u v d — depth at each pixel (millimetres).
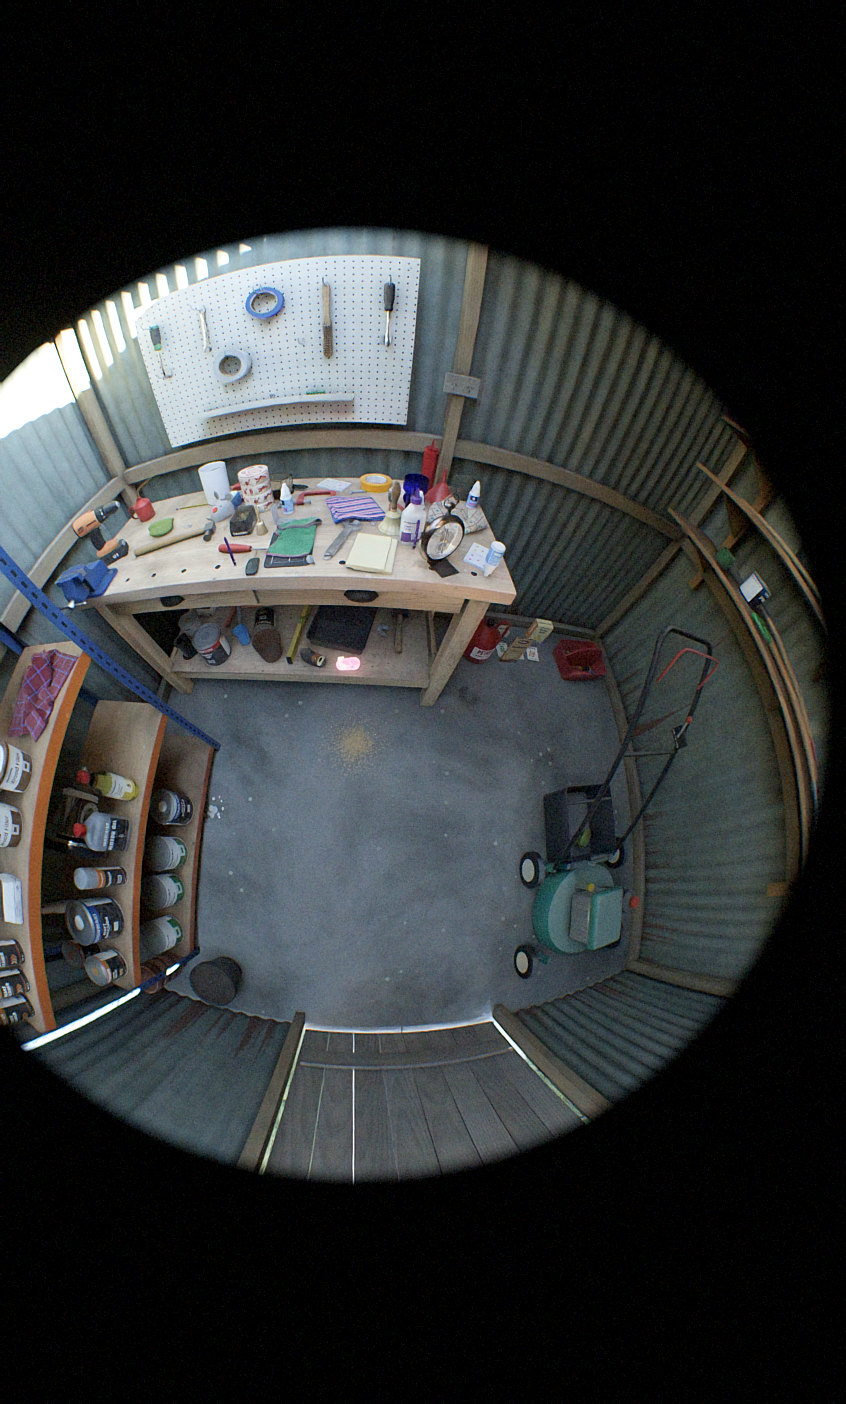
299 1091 431
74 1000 444
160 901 887
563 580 1377
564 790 1131
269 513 842
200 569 732
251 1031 740
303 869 1197
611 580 1279
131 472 820
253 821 1279
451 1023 852
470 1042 691
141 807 798
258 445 829
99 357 302
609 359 294
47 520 560
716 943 366
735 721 616
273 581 724
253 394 606
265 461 944
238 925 1072
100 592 706
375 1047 726
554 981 891
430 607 865
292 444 838
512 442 768
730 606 581
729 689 656
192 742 1328
